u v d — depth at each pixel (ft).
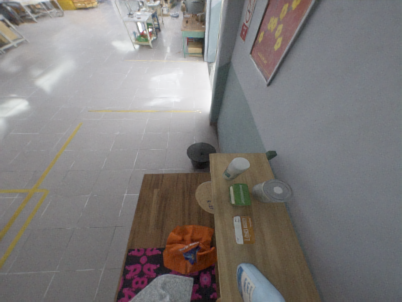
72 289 3.872
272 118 2.068
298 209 1.565
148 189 3.019
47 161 6.278
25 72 11.034
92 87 10.027
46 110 8.370
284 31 1.722
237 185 1.347
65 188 5.567
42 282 3.938
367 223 0.930
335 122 1.132
